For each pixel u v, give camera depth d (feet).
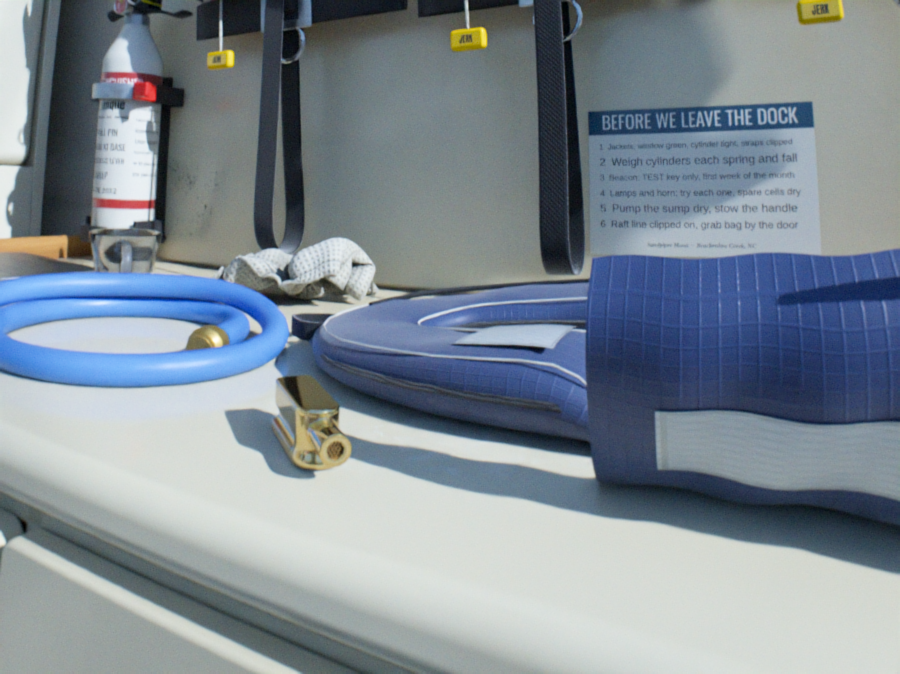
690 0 2.030
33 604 0.800
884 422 0.582
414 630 0.568
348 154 2.502
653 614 0.533
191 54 2.959
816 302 0.632
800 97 1.834
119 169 2.667
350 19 2.601
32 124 3.325
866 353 0.589
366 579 0.610
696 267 0.718
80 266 2.158
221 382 1.201
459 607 0.565
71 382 1.114
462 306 1.541
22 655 0.793
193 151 2.858
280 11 2.455
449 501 0.752
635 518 0.698
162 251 2.848
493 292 1.619
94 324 1.598
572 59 2.035
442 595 0.578
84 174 3.549
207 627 0.693
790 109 1.840
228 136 2.781
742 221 1.849
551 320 1.468
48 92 3.375
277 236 2.584
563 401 0.894
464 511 0.727
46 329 1.509
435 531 0.681
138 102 2.741
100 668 0.731
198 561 0.689
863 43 1.776
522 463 0.860
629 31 2.104
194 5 3.003
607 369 0.706
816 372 0.604
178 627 0.694
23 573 0.818
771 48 1.894
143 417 0.995
